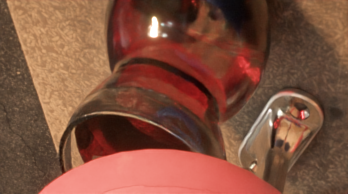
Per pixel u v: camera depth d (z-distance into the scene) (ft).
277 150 1.202
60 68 1.299
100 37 1.235
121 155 0.652
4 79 6.172
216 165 0.643
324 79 1.162
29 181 6.851
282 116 1.206
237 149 1.297
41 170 6.715
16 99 6.271
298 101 1.184
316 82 1.169
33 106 6.264
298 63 1.157
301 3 1.094
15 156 6.700
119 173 0.620
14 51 5.958
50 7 1.226
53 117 1.375
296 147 1.214
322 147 1.242
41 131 6.416
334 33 1.109
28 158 6.668
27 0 1.231
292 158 1.254
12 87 6.201
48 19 1.242
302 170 1.284
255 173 1.303
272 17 1.122
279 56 1.159
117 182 0.608
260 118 1.231
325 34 1.114
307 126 1.209
